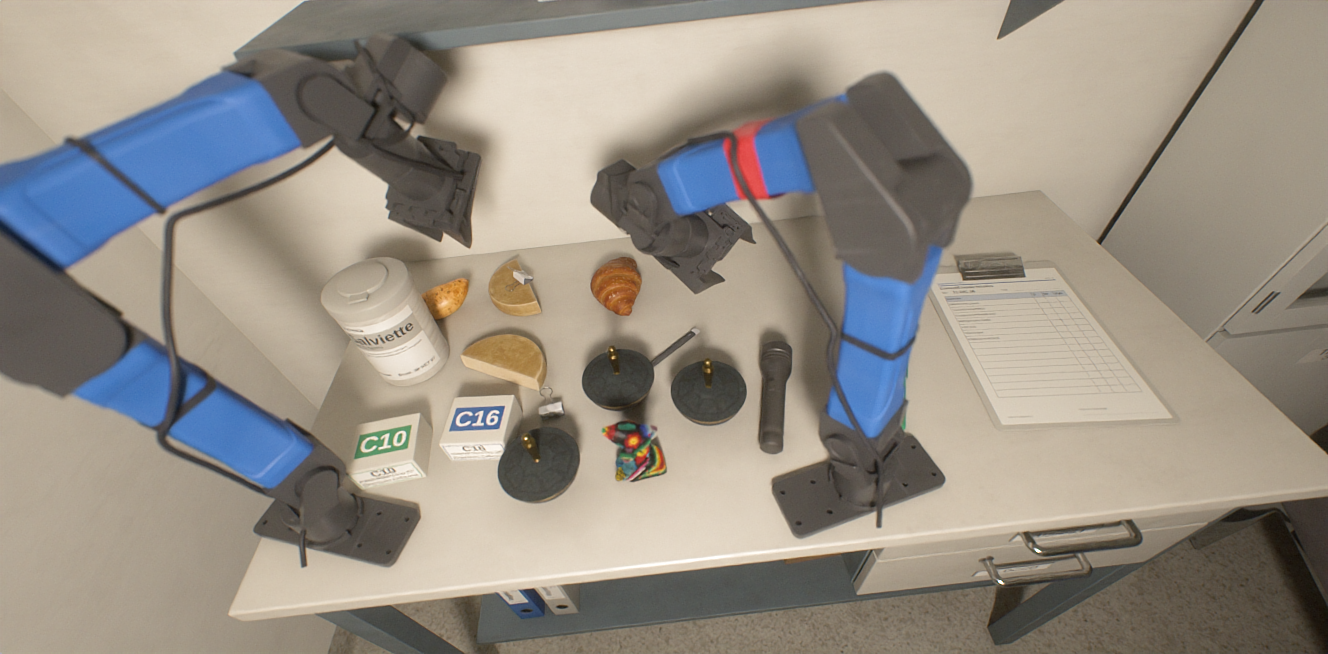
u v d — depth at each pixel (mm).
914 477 625
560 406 725
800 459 664
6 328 326
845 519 597
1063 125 924
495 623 1206
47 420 750
